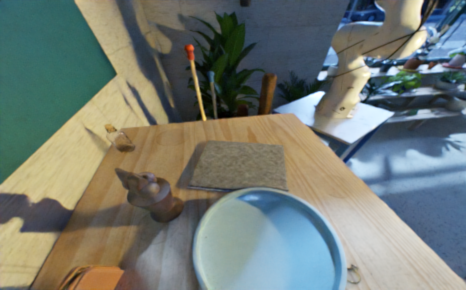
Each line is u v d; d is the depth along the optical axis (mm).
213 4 1113
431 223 1016
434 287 226
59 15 356
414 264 246
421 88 1783
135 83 735
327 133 669
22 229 237
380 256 254
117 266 249
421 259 250
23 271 230
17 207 236
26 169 256
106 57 511
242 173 376
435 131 1743
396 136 1687
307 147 452
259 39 1323
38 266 249
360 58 619
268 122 552
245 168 388
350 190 345
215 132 513
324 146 454
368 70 614
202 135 502
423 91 1721
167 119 1191
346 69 618
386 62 1713
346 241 271
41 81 290
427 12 434
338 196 335
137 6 965
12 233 226
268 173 375
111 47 582
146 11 1089
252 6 1152
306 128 522
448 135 1687
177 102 1659
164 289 228
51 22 333
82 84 388
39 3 314
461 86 1809
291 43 1383
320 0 1184
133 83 713
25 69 267
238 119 570
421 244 266
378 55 543
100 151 429
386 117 752
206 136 497
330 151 438
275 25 1263
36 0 308
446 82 1712
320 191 345
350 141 624
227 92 1201
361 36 539
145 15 1104
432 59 1933
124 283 234
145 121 771
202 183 357
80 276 180
